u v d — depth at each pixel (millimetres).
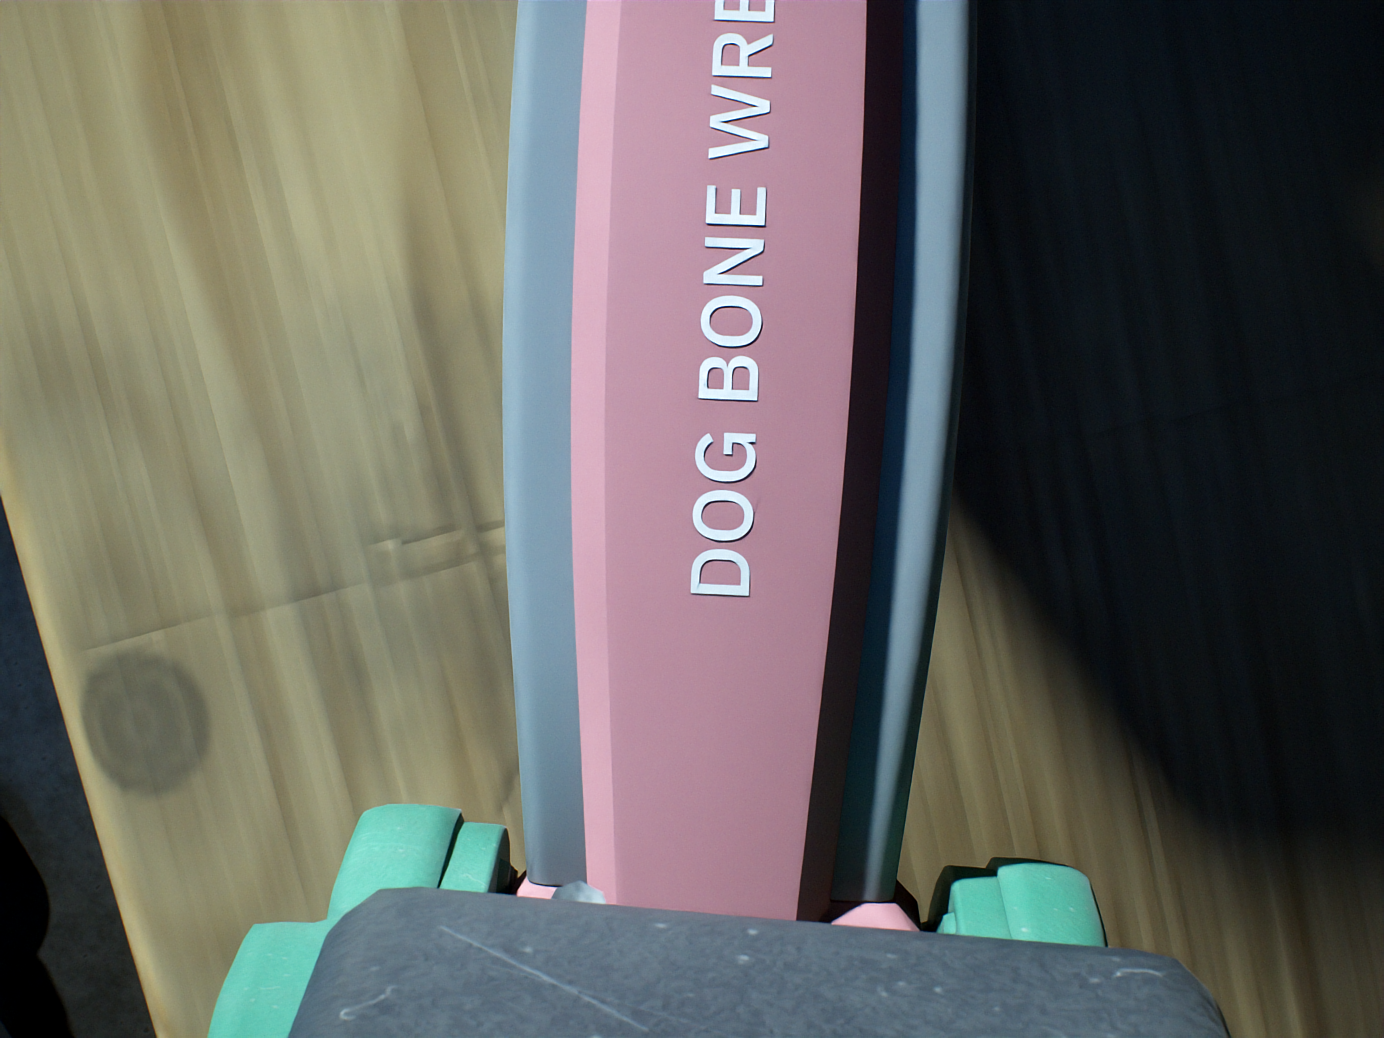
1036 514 274
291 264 252
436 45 254
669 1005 82
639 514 167
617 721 168
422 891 89
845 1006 83
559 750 171
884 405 168
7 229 245
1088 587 276
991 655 275
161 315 250
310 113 251
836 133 164
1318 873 287
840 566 167
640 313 165
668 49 164
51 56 245
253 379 253
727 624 167
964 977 86
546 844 172
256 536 254
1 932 1099
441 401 257
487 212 257
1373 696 286
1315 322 280
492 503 260
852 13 164
